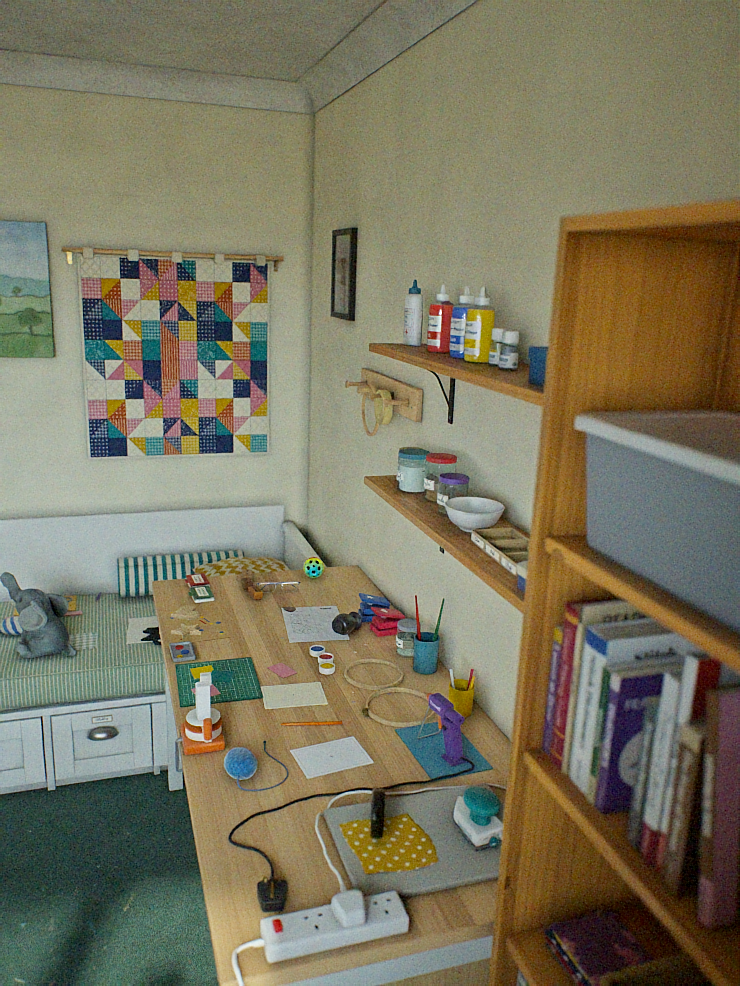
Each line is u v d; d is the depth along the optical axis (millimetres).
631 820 959
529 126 1587
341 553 3026
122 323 3076
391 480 2054
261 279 3192
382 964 1291
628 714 984
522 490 1682
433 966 1326
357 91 2591
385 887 1327
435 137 2022
